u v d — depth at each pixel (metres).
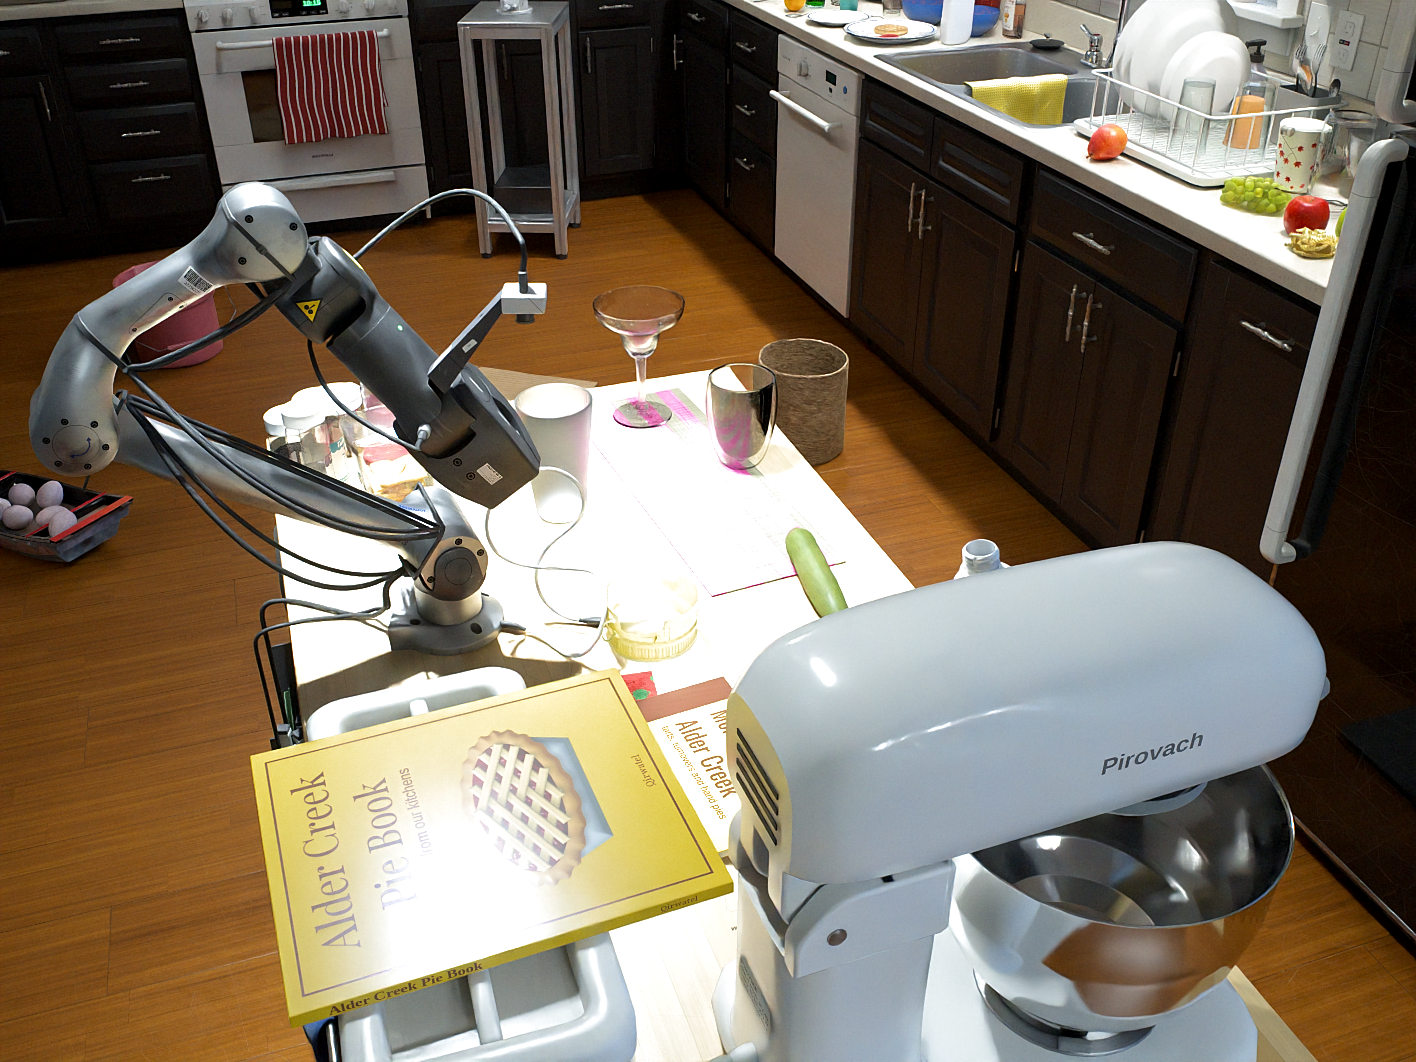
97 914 2.191
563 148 5.181
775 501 1.538
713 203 5.303
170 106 4.640
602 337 4.217
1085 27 3.466
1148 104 2.816
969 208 3.197
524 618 1.346
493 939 0.677
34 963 2.104
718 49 4.714
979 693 0.660
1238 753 0.739
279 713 2.633
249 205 1.023
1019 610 0.704
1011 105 3.308
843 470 3.464
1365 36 2.725
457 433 1.152
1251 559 2.447
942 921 0.740
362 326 1.098
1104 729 0.684
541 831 0.742
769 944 0.748
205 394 3.882
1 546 3.150
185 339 3.996
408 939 0.677
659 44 5.118
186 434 1.122
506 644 1.308
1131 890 0.934
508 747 0.803
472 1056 0.628
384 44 4.723
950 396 3.467
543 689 0.851
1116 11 3.481
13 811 2.400
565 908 0.694
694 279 4.645
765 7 4.188
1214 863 0.890
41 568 3.090
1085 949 0.748
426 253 4.891
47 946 2.134
